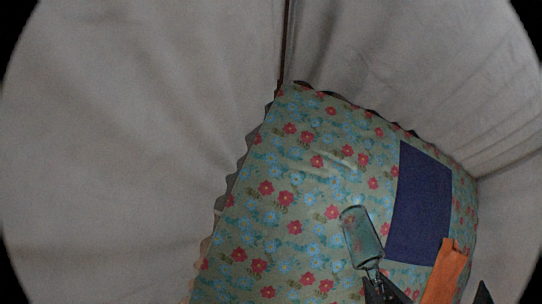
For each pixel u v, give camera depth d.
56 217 0.051
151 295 0.205
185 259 0.352
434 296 0.338
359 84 0.545
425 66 0.335
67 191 0.067
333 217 0.491
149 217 0.194
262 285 0.417
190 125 0.246
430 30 0.235
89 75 0.065
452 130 0.461
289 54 0.520
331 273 0.429
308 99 0.640
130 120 0.125
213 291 0.401
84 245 0.076
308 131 0.590
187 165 0.261
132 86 0.122
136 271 0.178
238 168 1.446
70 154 0.071
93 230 0.092
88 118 0.078
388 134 0.598
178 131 0.232
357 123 0.609
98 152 0.102
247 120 0.513
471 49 0.176
